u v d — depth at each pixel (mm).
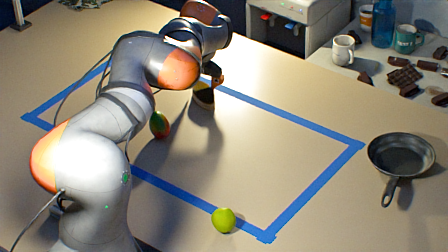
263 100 3044
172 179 2745
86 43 3344
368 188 2693
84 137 2151
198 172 2767
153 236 2559
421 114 2964
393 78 3325
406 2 3605
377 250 2496
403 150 2818
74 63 3244
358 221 2586
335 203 2646
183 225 2590
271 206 2643
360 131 2903
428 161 2759
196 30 2614
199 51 2515
